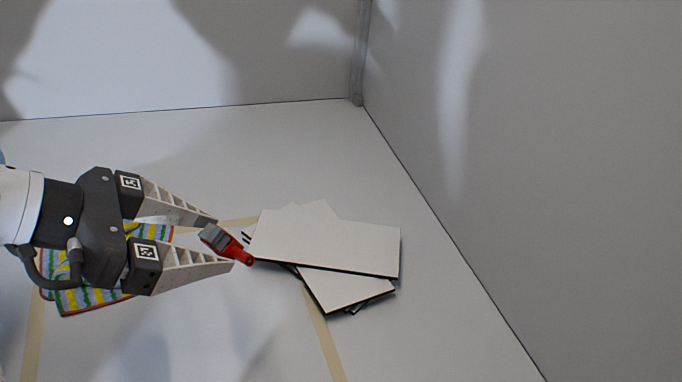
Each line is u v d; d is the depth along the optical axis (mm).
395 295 753
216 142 1003
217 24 1007
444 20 801
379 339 694
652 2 471
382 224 866
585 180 568
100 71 995
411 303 744
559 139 598
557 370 646
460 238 827
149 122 1035
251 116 1084
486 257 764
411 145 954
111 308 695
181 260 510
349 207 892
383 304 739
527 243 672
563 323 626
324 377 645
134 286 461
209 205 865
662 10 463
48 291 705
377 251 773
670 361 495
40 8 909
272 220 804
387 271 746
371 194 923
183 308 705
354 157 1004
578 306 599
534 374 674
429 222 880
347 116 1117
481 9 710
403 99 964
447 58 805
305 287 750
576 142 574
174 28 989
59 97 1001
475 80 741
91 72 992
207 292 729
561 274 620
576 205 584
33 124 997
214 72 1059
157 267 464
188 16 984
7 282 714
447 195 851
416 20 885
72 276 428
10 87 967
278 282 753
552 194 619
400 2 933
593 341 584
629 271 527
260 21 1027
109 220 471
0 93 968
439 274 792
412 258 812
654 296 503
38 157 923
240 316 703
